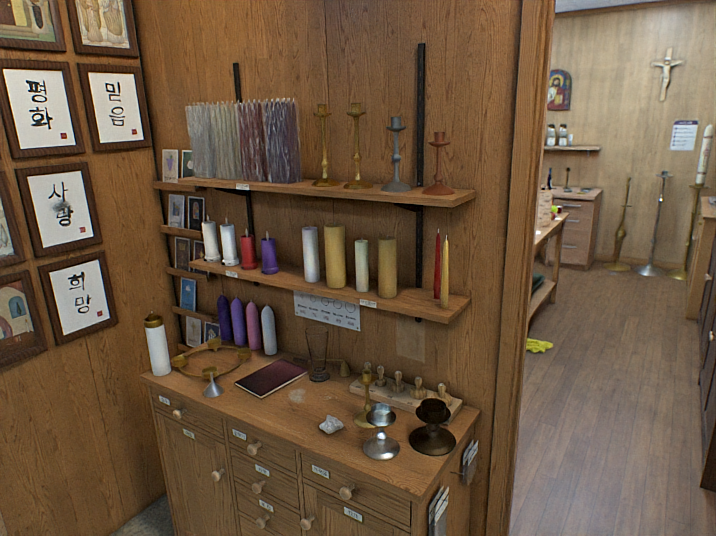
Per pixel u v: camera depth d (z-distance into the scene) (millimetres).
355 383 1685
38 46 1650
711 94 4836
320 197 1682
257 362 1899
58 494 1957
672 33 4872
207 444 1730
